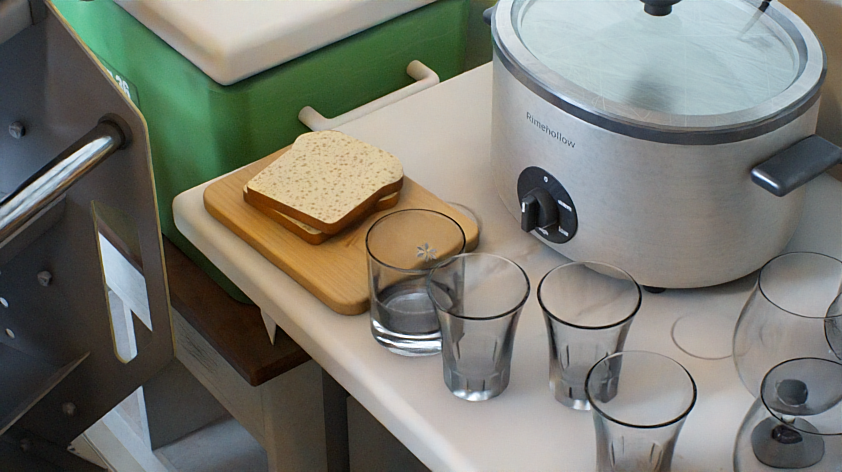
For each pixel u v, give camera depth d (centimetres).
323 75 172.9
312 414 188.7
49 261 162.0
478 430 131.7
